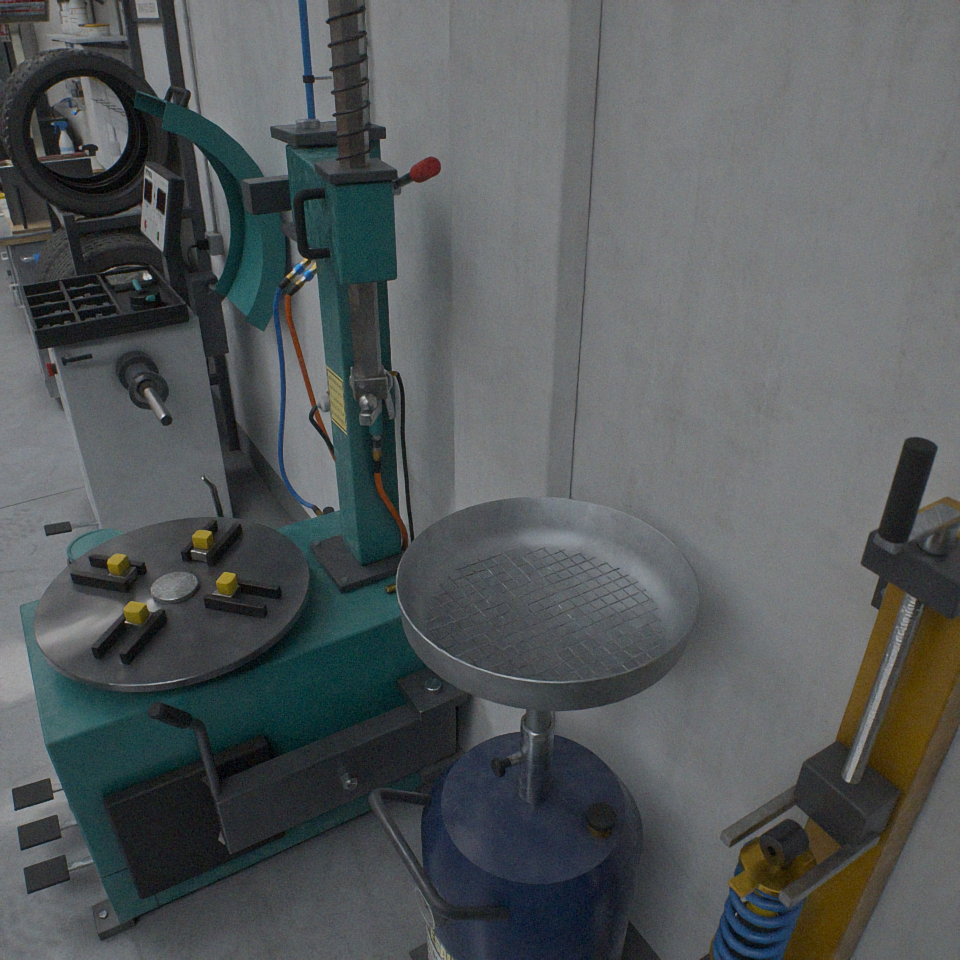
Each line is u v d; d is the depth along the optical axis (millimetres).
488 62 1219
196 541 1841
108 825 1649
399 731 1826
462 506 1716
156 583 1763
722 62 927
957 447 808
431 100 1506
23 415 4093
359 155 1166
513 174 1242
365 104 1155
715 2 911
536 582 1239
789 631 1079
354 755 1784
